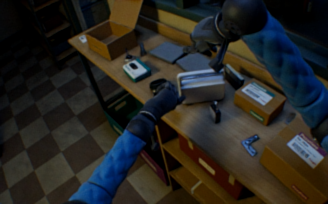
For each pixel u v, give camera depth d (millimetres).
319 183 473
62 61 2975
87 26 2775
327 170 490
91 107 2243
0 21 3627
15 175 1788
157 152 1734
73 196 429
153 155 1720
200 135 745
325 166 498
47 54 3214
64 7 2424
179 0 972
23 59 3278
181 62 997
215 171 873
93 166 1765
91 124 2084
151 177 1634
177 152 1061
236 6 301
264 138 695
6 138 2124
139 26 1352
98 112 2179
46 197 1615
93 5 2664
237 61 903
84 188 442
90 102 2297
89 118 2141
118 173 498
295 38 727
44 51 3308
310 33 2644
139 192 1564
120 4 1184
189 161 1019
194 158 984
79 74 2680
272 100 721
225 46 357
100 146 1894
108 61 1131
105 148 1873
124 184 1623
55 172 1768
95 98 2327
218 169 839
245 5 295
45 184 1696
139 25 1362
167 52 1067
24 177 1764
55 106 2344
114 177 489
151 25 1258
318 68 625
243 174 626
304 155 533
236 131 733
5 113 2414
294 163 526
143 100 899
